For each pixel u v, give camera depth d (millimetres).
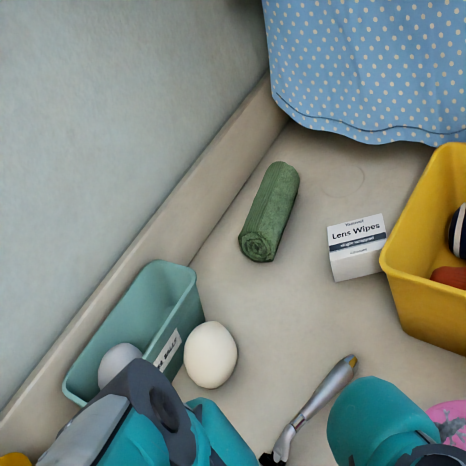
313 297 708
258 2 939
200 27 826
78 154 673
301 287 728
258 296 745
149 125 766
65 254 676
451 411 462
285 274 755
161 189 801
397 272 550
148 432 98
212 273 813
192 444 114
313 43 727
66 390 643
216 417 130
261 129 959
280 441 558
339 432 148
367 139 764
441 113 669
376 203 786
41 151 630
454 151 657
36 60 609
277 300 728
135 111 741
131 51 722
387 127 730
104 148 705
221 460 124
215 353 623
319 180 873
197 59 830
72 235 681
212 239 869
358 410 145
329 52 724
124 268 734
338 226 728
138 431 96
